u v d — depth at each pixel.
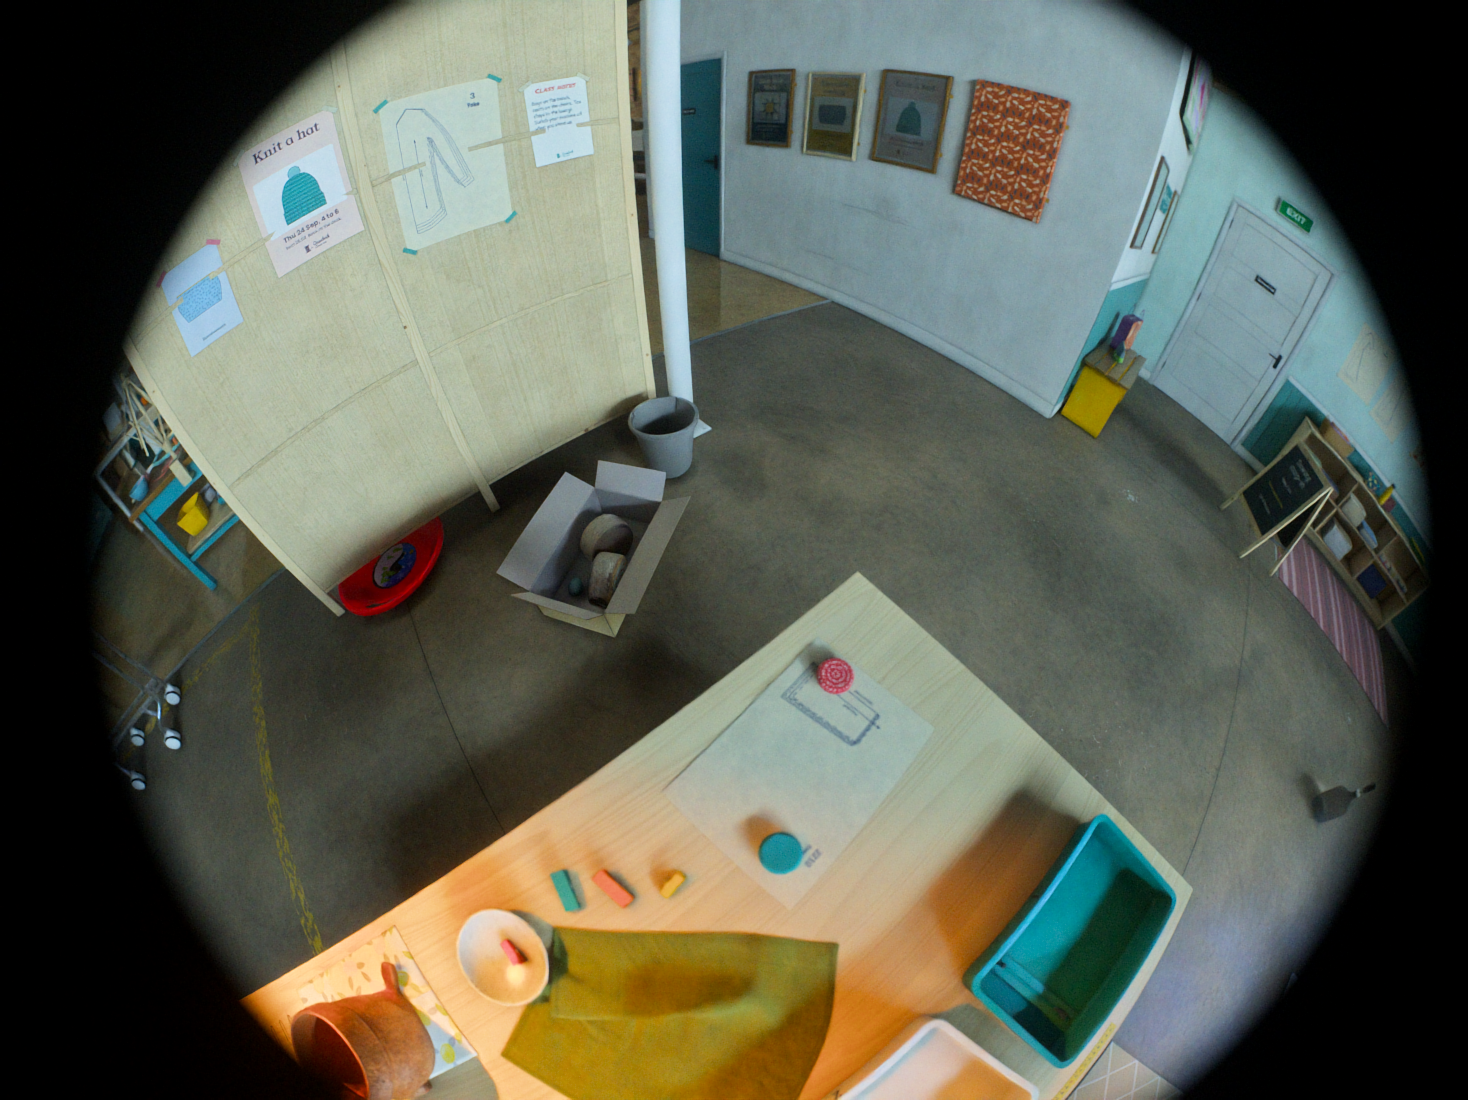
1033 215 1.747
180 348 0.468
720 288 3.344
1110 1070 0.563
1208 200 1.711
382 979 0.295
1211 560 1.855
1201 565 1.826
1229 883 0.876
